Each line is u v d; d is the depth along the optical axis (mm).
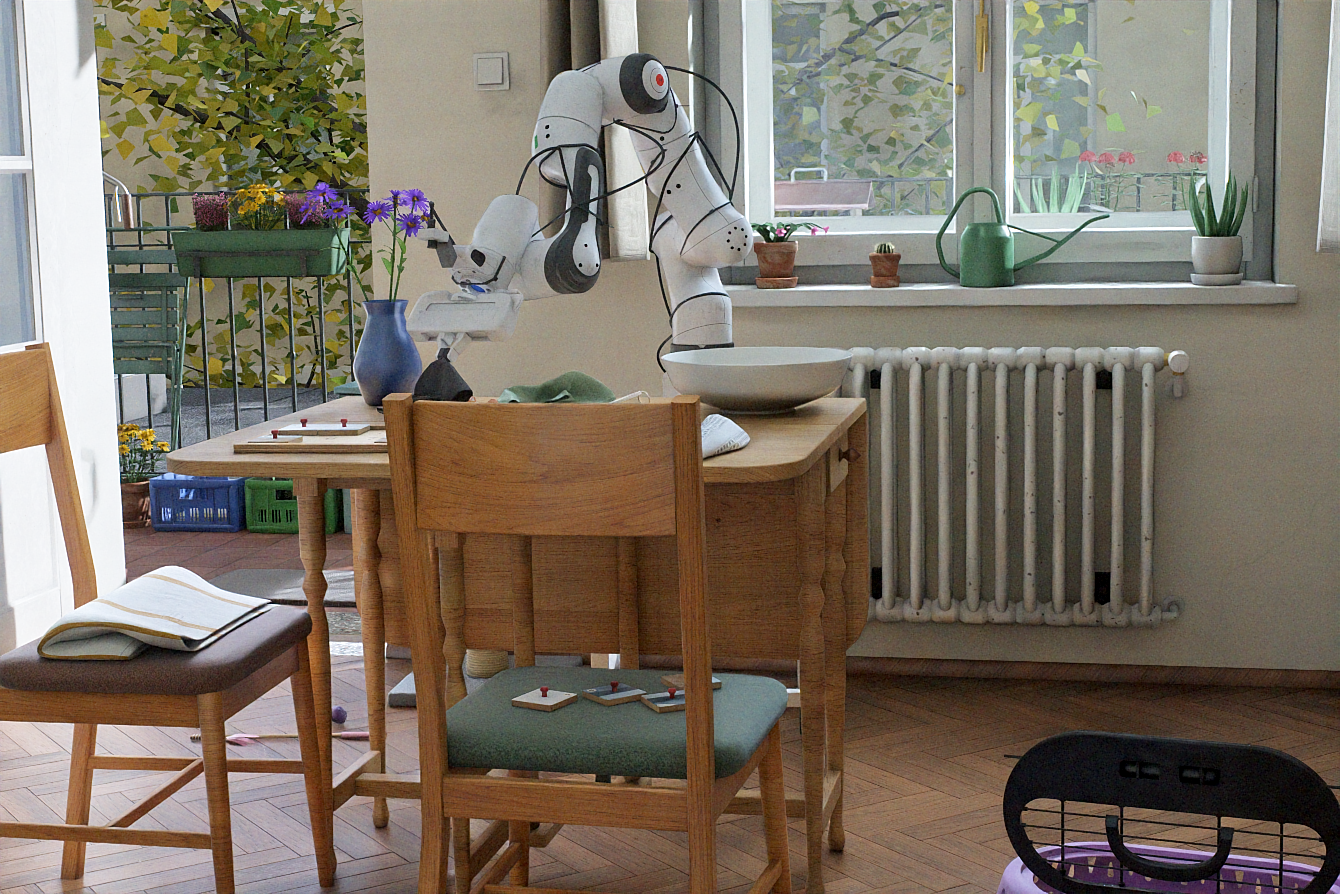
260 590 5557
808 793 3119
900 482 4496
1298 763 2270
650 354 4578
